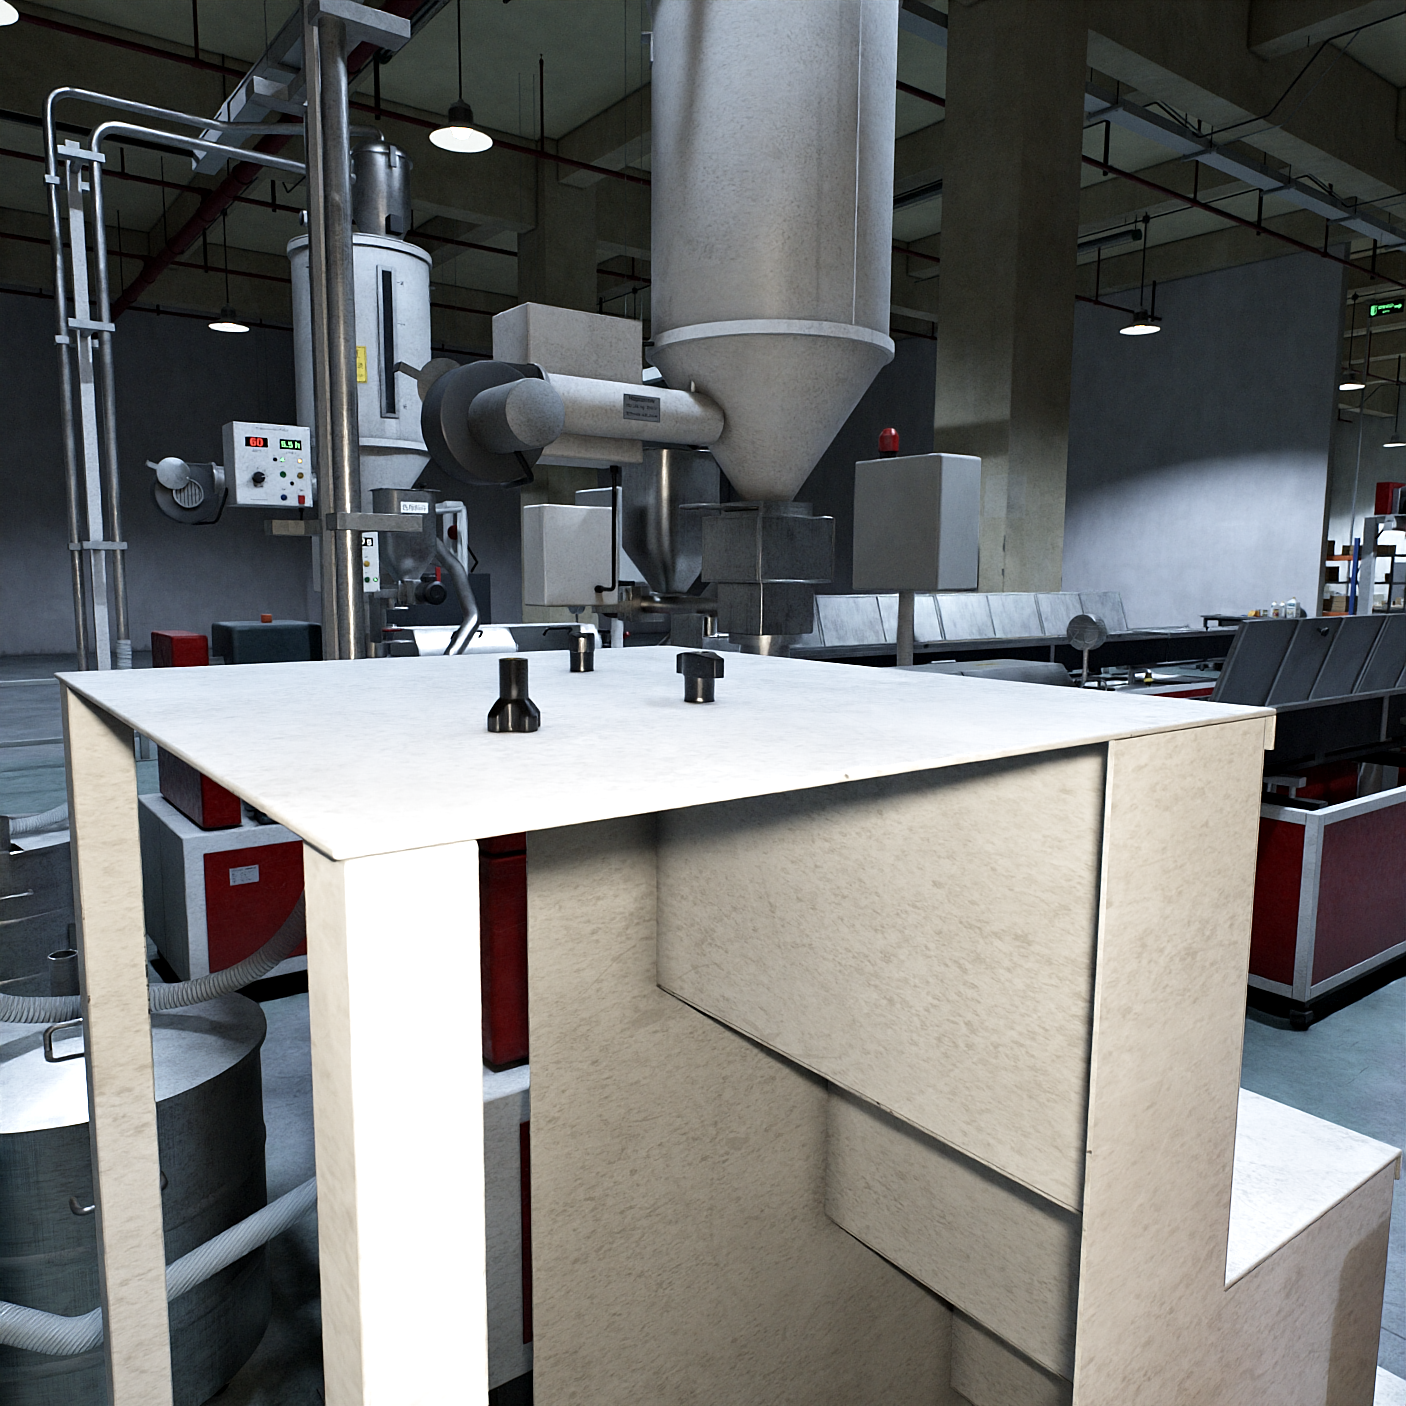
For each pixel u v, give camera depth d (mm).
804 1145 1280
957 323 8146
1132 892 541
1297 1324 721
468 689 680
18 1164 1607
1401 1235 2433
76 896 776
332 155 1513
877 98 2077
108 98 3707
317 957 323
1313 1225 720
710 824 1027
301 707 587
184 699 619
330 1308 338
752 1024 996
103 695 635
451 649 3803
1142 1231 583
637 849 1089
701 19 2020
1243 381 16263
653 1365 1173
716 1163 1198
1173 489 17256
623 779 392
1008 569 7994
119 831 769
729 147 2019
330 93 1503
